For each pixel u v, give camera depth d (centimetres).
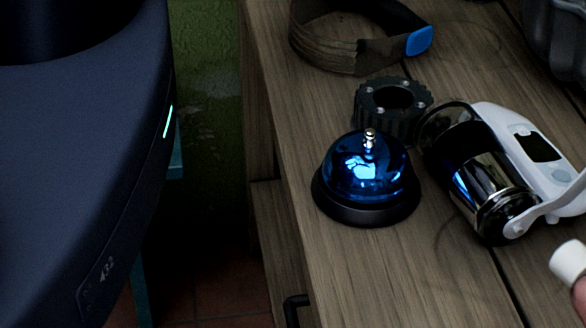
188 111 158.8
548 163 59.0
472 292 55.0
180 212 175.8
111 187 45.3
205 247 176.4
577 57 67.9
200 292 166.6
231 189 173.8
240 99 159.0
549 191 56.9
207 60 152.0
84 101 51.0
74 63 54.4
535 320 53.2
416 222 60.2
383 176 58.3
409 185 60.1
